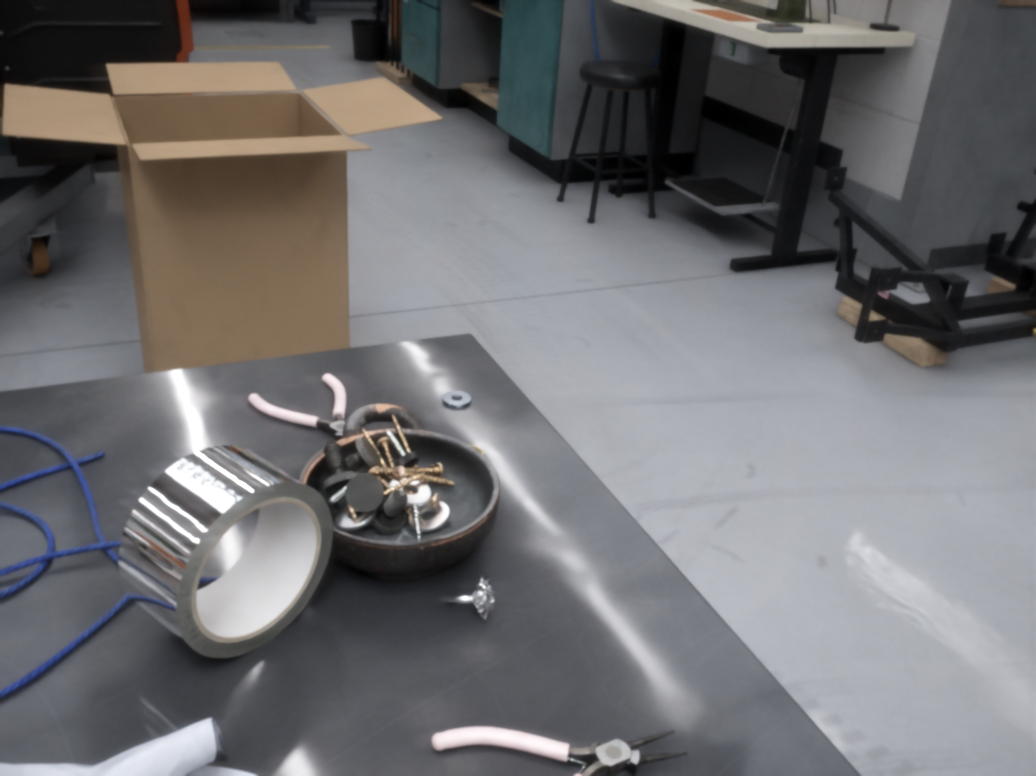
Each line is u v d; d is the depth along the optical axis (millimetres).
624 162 4117
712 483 2136
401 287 2979
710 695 535
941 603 1828
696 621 587
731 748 503
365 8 7961
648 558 637
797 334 2861
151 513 503
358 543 564
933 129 3068
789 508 2070
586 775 474
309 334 2088
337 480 617
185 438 727
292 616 558
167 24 2628
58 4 2507
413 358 866
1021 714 1594
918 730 1549
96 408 757
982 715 1586
